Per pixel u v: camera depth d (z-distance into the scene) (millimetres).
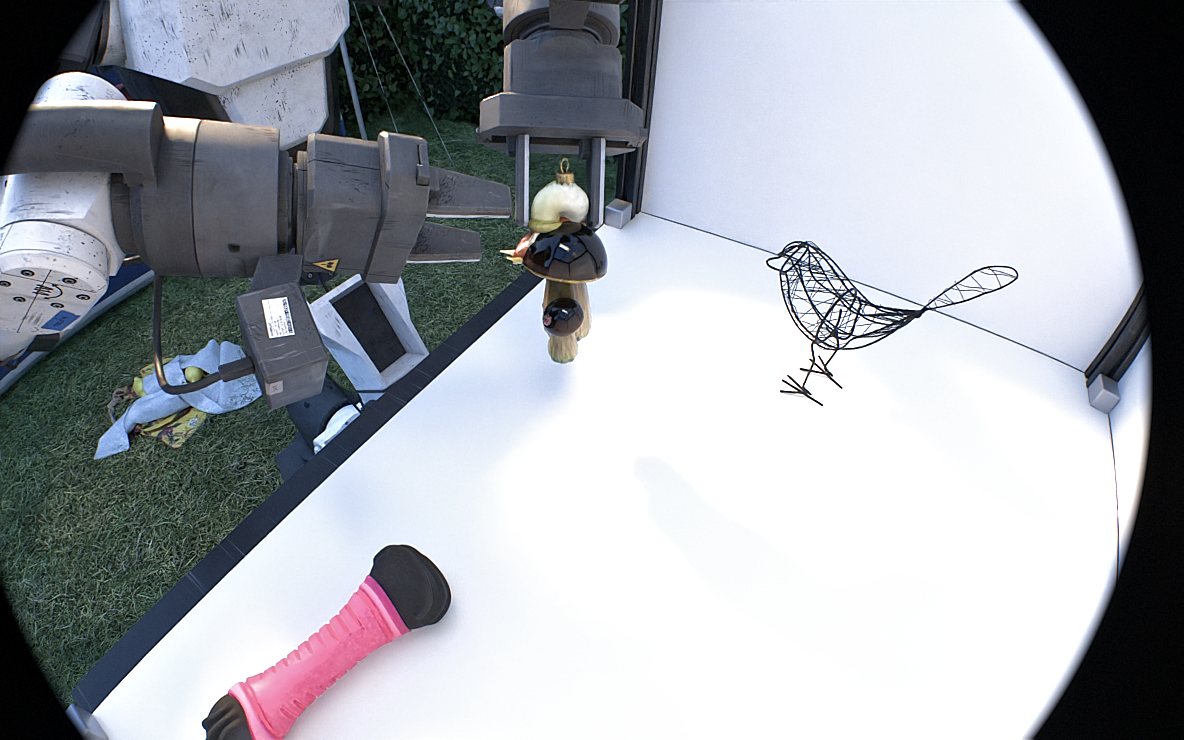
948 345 545
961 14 397
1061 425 464
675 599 364
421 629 351
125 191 232
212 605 357
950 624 342
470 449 455
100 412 1661
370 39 2971
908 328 564
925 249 552
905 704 308
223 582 370
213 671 325
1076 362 515
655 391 501
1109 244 425
